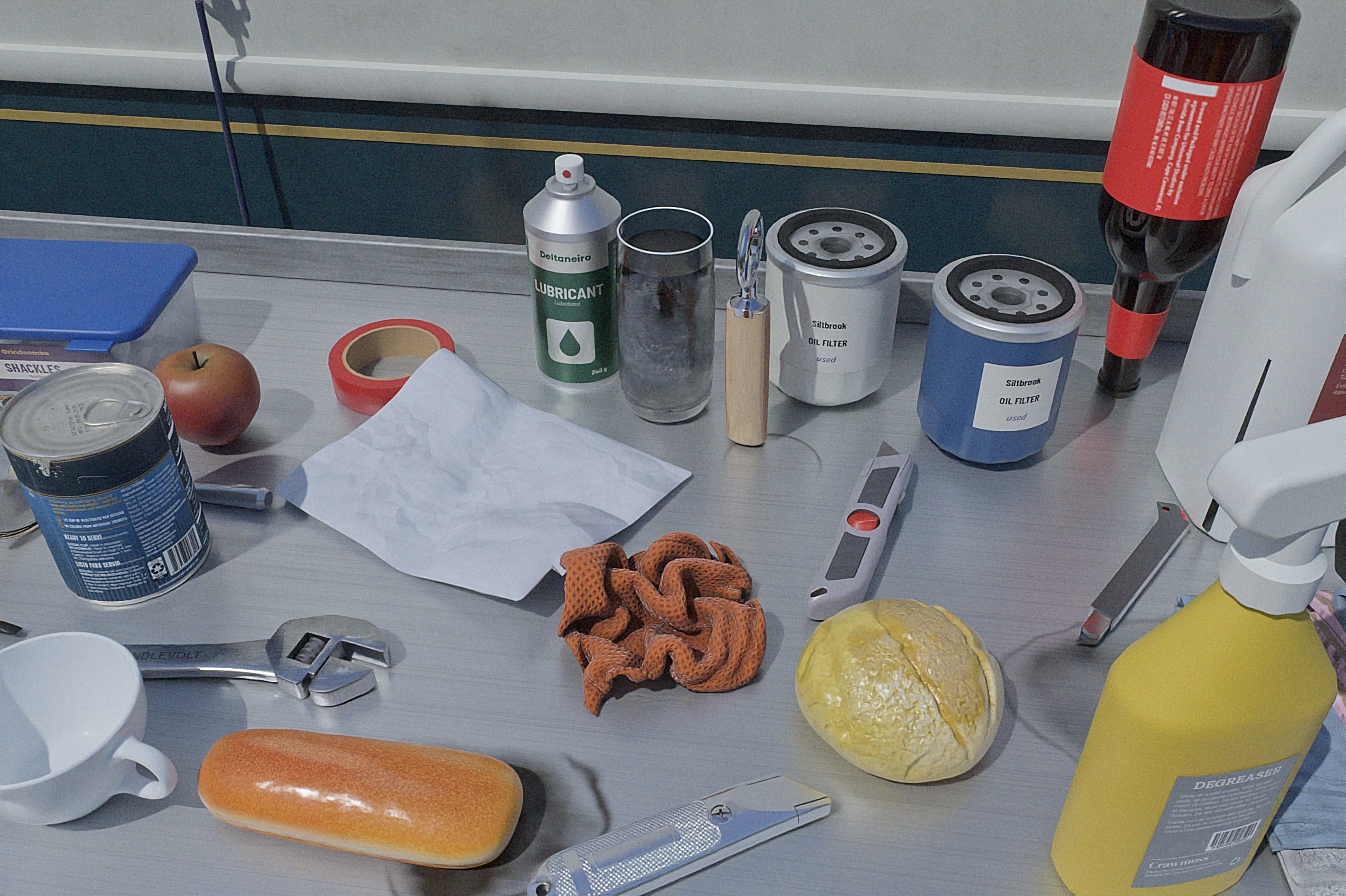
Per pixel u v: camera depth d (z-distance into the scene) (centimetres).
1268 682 46.7
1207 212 74.0
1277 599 44.5
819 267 78.1
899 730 58.6
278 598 71.6
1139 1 116.5
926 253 136.4
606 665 64.3
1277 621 45.5
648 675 63.9
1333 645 62.5
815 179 132.7
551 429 82.6
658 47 125.9
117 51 134.4
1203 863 53.6
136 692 58.3
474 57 129.4
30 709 61.9
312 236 97.4
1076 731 63.8
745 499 78.3
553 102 129.7
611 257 82.5
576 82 128.2
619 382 88.4
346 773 57.0
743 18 122.8
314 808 56.3
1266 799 51.5
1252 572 44.5
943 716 59.1
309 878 57.3
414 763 57.8
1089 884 55.0
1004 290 77.3
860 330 80.4
